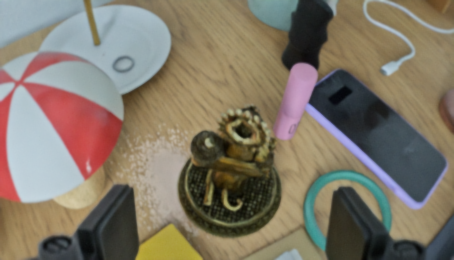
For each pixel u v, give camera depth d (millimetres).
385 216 247
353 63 353
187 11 382
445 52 387
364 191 267
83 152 159
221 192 243
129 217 123
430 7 449
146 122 291
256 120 169
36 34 350
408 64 363
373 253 91
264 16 361
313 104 304
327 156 284
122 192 122
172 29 362
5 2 324
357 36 381
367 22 401
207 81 322
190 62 335
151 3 388
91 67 181
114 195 116
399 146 285
